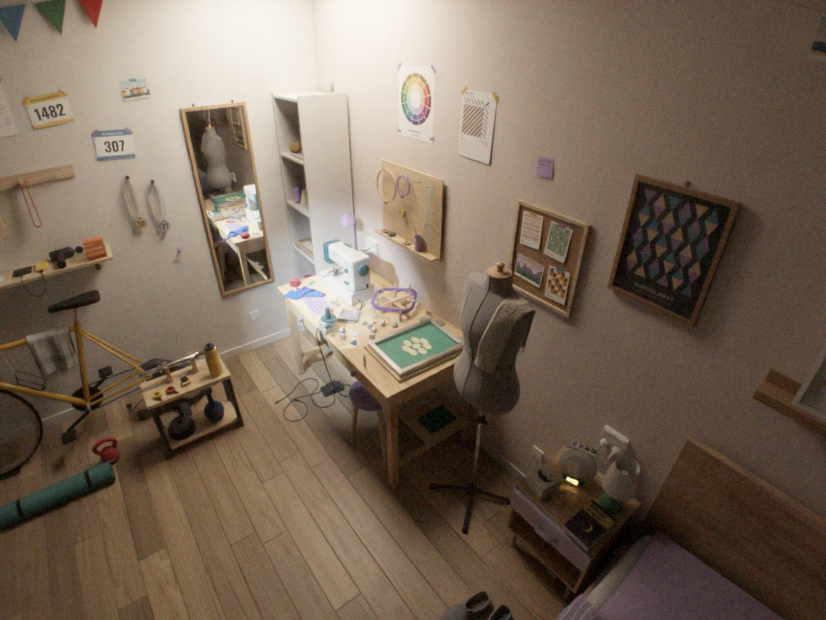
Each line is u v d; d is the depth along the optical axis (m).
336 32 2.555
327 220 2.960
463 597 1.944
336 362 3.392
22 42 1.886
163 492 2.362
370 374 2.167
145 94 2.333
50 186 2.228
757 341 1.278
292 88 2.840
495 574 2.038
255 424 2.833
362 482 2.476
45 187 2.215
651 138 1.350
